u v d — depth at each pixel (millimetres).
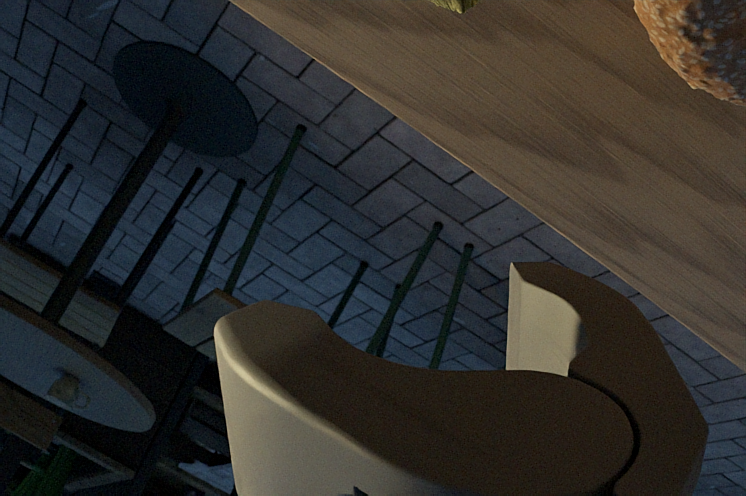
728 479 2679
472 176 1860
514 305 246
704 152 249
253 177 2215
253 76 1857
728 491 2759
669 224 284
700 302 314
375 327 2704
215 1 1692
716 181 257
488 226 1997
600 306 204
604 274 1977
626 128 255
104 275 3258
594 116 256
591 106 253
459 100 274
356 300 2588
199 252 2734
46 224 3058
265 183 2218
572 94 252
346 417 165
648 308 2023
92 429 3202
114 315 2096
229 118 2000
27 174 2753
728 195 260
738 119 233
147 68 1952
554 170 284
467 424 161
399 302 1945
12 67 2210
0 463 2900
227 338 211
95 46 1986
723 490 2767
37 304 2295
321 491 172
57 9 1912
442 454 153
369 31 263
